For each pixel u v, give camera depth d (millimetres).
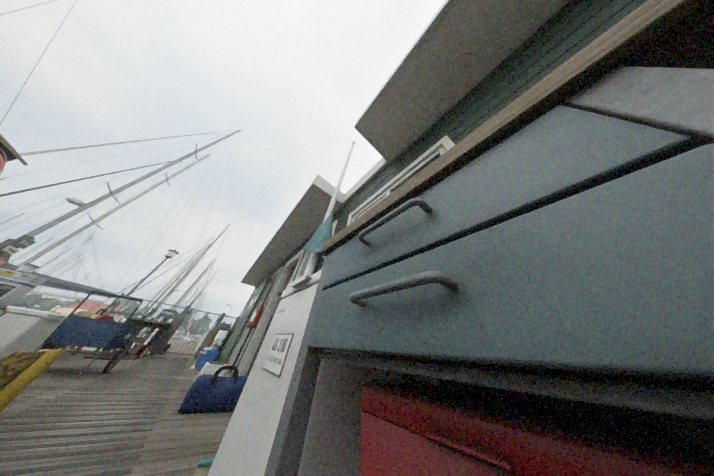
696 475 87
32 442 820
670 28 131
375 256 284
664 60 144
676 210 87
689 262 78
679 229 84
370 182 2186
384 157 1920
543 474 118
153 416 1260
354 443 374
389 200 322
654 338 75
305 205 2707
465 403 196
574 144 140
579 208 118
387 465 186
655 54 142
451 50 1234
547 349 97
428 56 1270
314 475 307
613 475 101
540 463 121
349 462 351
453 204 210
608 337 84
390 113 1589
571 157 137
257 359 715
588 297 95
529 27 1115
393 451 188
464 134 1147
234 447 480
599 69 152
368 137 1781
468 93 1398
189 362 4041
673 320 74
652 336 76
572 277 104
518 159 173
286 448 232
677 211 87
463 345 129
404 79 1388
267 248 4026
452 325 142
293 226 3201
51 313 2124
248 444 431
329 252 480
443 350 137
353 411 404
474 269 151
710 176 85
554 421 157
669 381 135
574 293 100
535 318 107
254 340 2771
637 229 94
